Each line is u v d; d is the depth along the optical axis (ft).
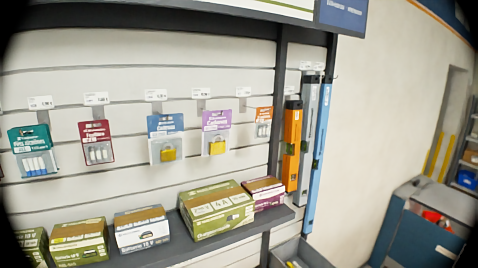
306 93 2.872
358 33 2.486
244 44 2.408
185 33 2.108
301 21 2.036
